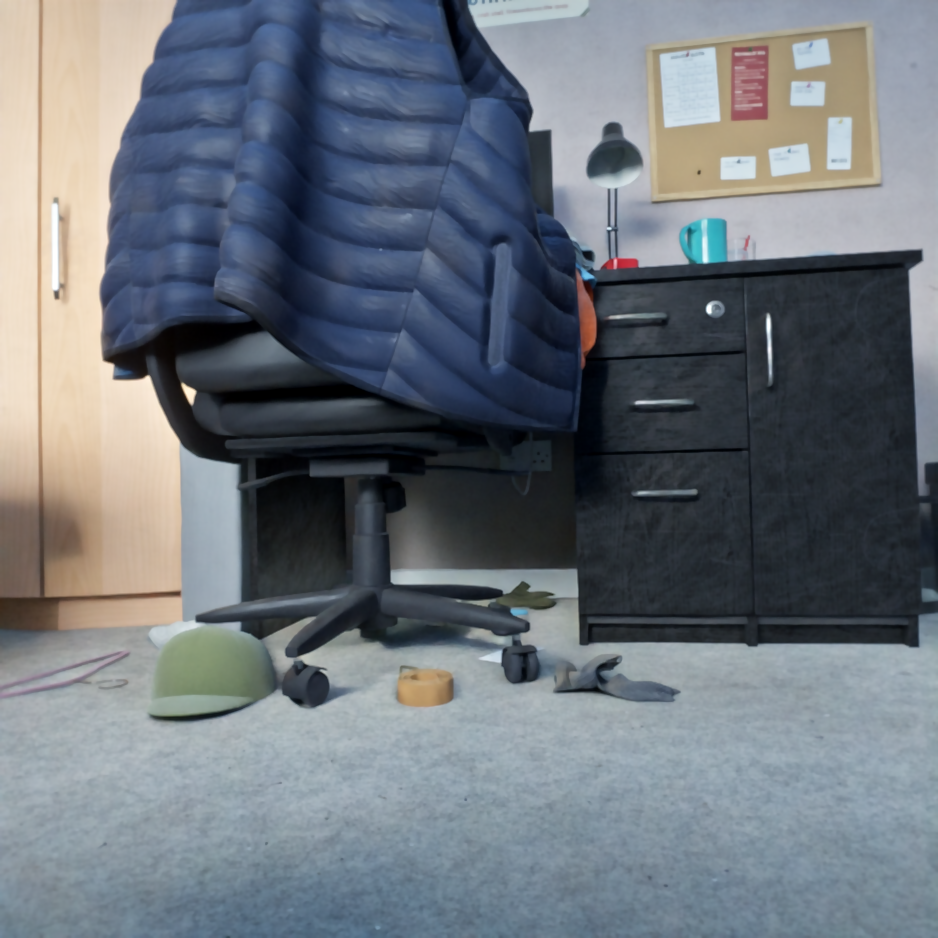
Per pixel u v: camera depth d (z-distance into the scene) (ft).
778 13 6.496
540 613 5.928
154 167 3.643
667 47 6.605
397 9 3.306
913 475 4.351
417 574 6.923
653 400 4.508
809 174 6.392
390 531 7.030
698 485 4.565
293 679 3.507
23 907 1.847
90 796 2.534
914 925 1.685
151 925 1.767
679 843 2.119
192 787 2.602
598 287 4.692
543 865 2.018
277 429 3.930
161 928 1.754
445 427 3.978
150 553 5.671
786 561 4.467
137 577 5.644
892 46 6.325
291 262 3.211
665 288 4.620
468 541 6.898
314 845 2.161
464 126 3.298
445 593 4.776
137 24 5.747
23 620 5.683
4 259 5.573
